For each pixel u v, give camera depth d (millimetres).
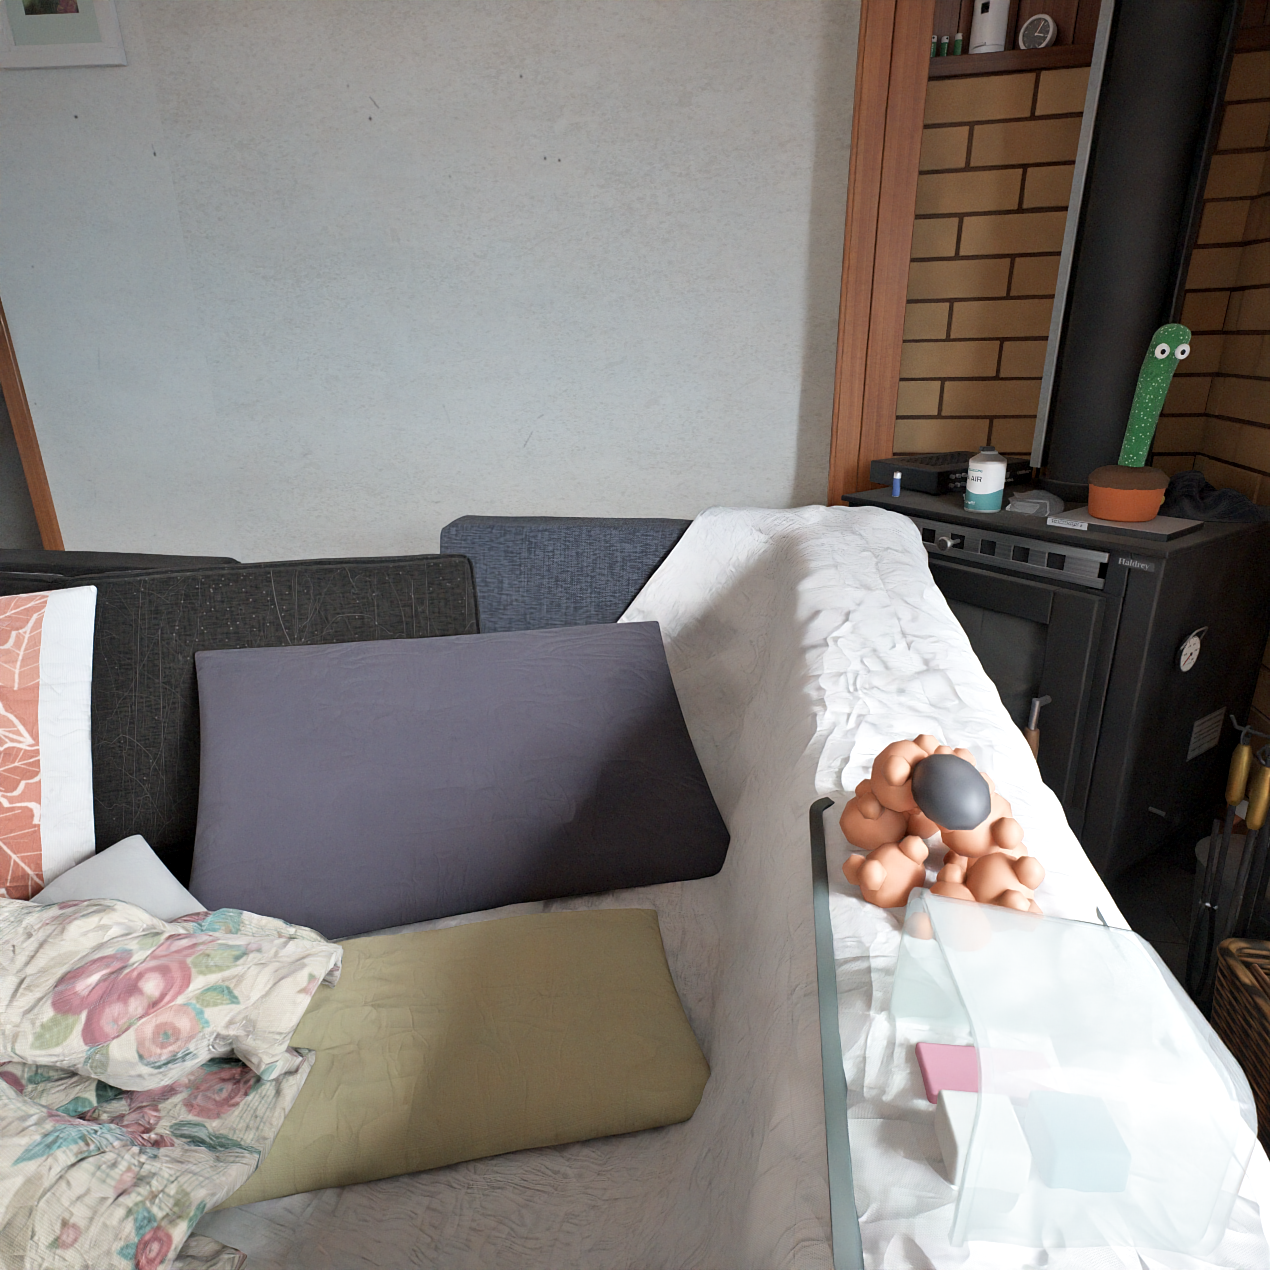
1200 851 1524
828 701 772
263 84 2225
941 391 2094
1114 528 1440
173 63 2247
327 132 2234
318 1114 742
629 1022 831
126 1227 569
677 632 1540
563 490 2431
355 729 1119
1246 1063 1163
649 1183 727
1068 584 1481
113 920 737
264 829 1023
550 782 1128
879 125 1847
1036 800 611
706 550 1520
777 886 600
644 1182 732
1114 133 1541
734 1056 635
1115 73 1533
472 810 1081
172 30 2222
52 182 2400
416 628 1320
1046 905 492
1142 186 1528
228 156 2296
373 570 1309
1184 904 1731
